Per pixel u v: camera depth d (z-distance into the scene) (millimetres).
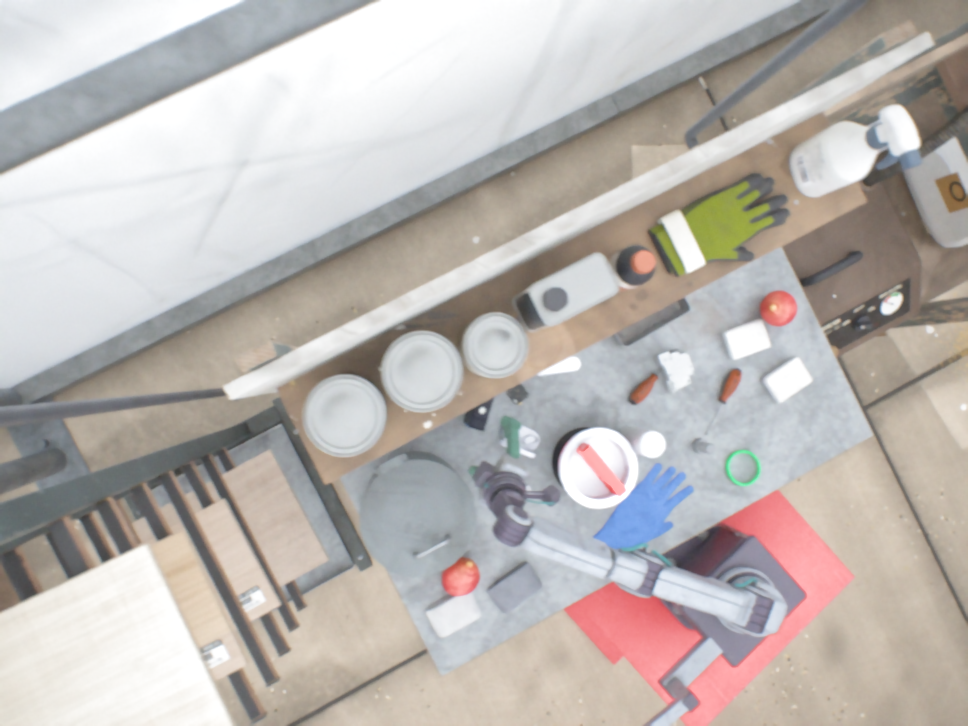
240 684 1428
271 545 2089
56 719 1059
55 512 1046
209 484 2076
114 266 1739
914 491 2728
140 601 1073
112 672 1068
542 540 1277
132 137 1180
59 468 2395
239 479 2084
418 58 1460
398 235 2569
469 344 1225
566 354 1338
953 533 2739
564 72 2047
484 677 2568
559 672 2593
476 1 1336
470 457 1697
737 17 2435
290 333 2529
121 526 1250
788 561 1935
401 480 1470
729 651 1694
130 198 1406
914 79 1965
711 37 2528
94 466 2461
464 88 1755
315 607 2520
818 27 1043
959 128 1787
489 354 1232
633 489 1729
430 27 1349
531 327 1289
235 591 1742
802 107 1112
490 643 1693
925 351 2742
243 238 2054
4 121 755
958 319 2224
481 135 2265
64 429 2443
